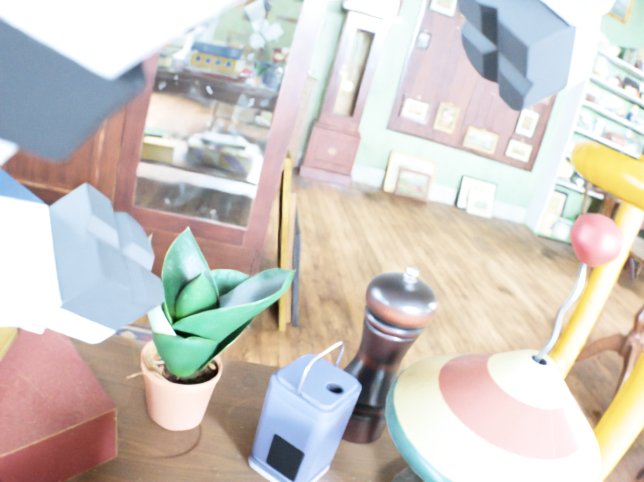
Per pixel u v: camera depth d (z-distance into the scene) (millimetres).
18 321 60
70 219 68
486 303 2702
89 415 271
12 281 58
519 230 4555
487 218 4622
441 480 240
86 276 63
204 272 340
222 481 314
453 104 4338
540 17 60
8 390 261
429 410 275
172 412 334
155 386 325
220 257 1759
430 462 248
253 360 1702
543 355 274
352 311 2229
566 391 274
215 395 398
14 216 64
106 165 1562
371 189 4401
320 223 3210
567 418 260
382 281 357
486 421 256
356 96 4223
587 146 893
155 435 335
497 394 266
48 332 328
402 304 341
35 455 238
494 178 4683
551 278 3451
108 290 65
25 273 60
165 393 324
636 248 1848
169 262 325
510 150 4554
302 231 2994
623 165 762
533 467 237
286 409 302
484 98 4338
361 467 362
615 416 703
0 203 64
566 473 239
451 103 4308
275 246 2680
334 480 342
